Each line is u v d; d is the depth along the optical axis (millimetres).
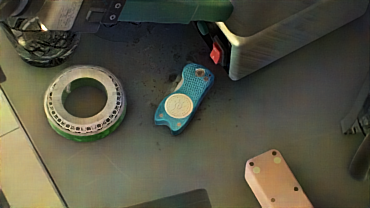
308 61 826
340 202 760
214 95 809
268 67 823
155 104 805
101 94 810
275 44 783
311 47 833
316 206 759
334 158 779
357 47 832
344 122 785
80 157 780
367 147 672
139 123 796
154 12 600
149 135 790
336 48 832
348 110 802
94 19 577
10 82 816
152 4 593
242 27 730
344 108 802
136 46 834
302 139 788
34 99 808
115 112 784
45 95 792
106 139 789
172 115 788
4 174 1618
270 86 813
